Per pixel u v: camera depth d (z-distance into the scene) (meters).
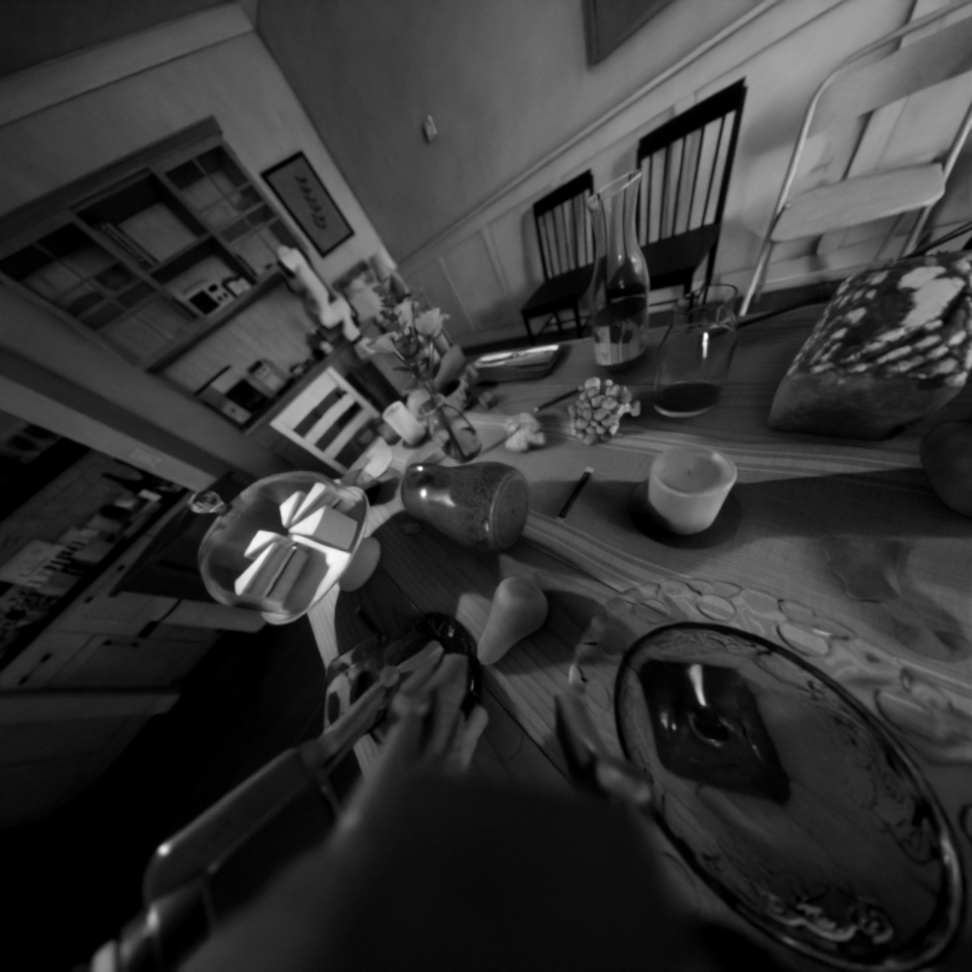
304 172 1.990
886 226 1.014
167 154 1.381
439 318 0.434
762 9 0.814
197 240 1.548
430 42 1.294
